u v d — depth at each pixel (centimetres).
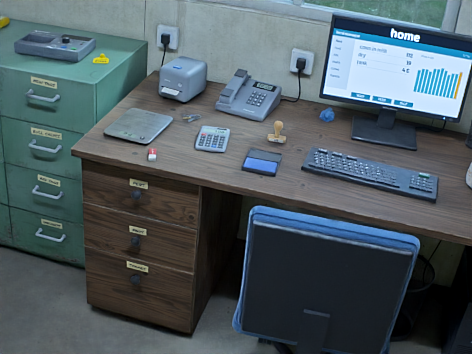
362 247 158.2
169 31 259.5
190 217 215.0
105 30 270.2
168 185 211.2
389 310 167.8
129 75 255.7
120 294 240.4
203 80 251.8
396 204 200.7
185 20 259.1
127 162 207.4
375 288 164.6
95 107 231.2
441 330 261.6
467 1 227.0
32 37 250.9
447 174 220.3
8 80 233.9
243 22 253.3
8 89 235.8
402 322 263.5
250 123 238.4
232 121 238.4
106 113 241.7
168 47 263.0
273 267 168.0
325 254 161.9
